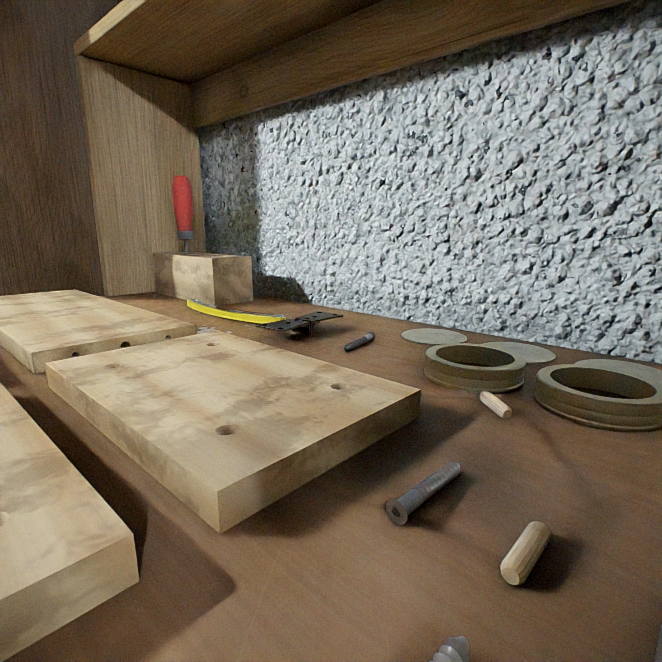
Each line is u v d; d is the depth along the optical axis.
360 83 0.539
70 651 0.113
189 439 0.191
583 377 0.306
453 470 0.191
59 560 0.121
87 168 0.733
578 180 0.397
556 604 0.129
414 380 0.320
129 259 0.724
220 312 0.541
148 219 0.736
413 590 0.133
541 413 0.263
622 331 0.395
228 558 0.146
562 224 0.411
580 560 0.146
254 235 0.738
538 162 0.416
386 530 0.160
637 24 0.349
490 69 0.431
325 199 0.612
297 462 0.183
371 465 0.204
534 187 0.423
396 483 0.190
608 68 0.367
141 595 0.131
